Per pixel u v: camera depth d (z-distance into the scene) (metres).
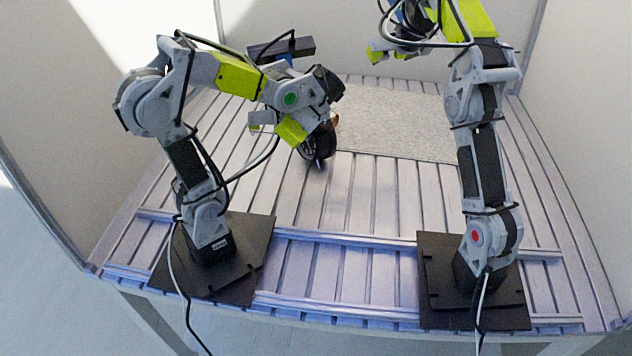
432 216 0.729
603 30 0.633
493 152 0.490
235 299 0.556
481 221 0.485
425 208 0.746
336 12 1.070
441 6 0.452
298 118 0.552
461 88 0.458
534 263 0.632
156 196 0.767
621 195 0.580
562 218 0.719
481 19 0.440
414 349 1.053
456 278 0.567
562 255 0.619
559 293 0.577
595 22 0.661
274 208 0.761
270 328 1.110
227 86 0.428
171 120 0.396
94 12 0.558
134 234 0.682
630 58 0.547
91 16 0.553
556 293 0.578
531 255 0.627
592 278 0.595
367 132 0.947
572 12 0.761
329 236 0.665
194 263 0.595
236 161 0.860
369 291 0.613
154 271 0.589
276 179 0.812
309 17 1.093
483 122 0.455
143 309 0.755
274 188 0.790
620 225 0.574
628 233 0.546
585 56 0.718
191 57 0.365
